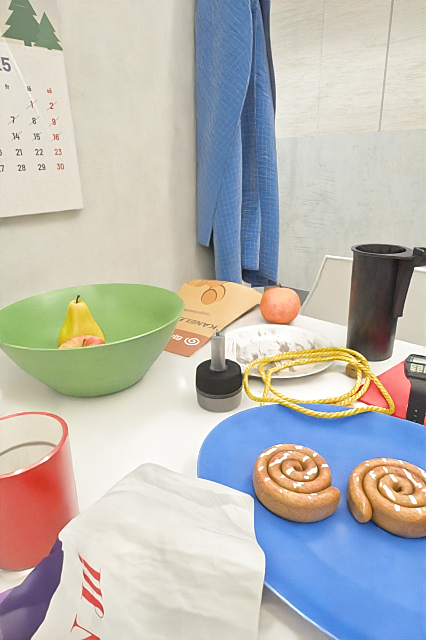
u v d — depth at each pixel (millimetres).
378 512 333
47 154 724
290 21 2538
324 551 320
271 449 391
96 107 784
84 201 809
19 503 294
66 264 810
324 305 1006
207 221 975
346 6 2301
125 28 792
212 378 493
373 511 337
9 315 591
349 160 2523
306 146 2688
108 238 866
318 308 1017
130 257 917
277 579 283
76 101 754
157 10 832
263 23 925
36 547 313
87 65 754
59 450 310
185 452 442
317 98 2554
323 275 991
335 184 2625
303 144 2699
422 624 266
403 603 281
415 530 322
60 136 734
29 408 530
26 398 553
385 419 444
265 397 486
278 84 2704
